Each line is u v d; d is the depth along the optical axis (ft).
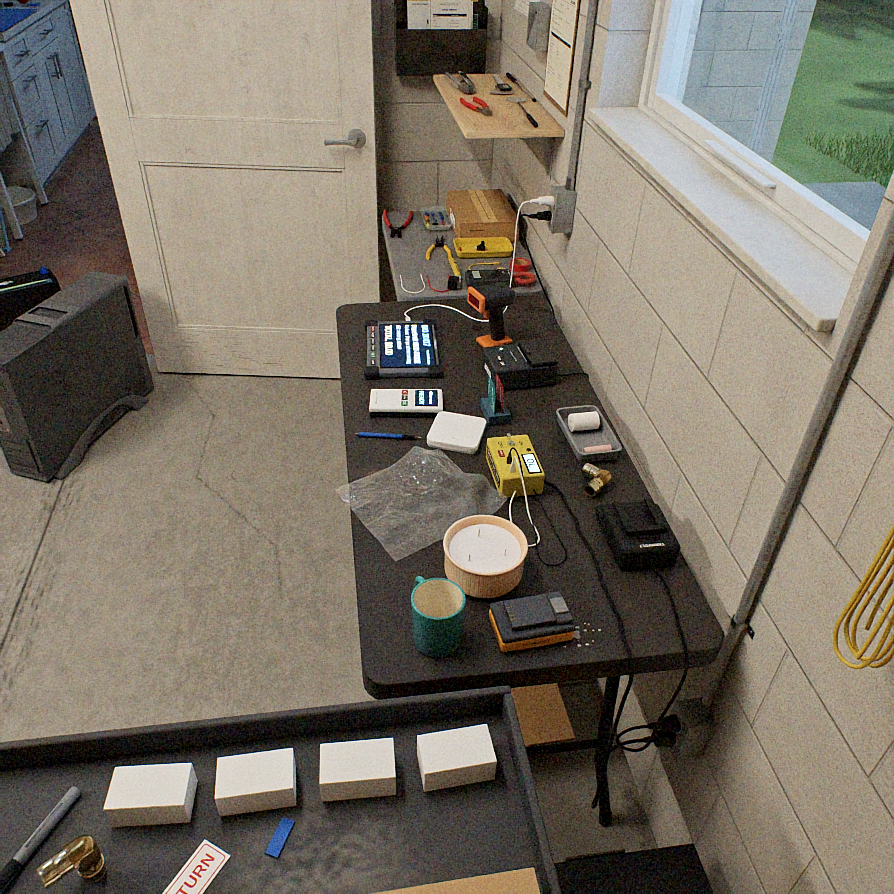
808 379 3.382
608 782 5.935
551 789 5.880
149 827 2.976
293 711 3.223
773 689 3.848
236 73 8.032
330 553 7.788
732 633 4.098
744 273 3.846
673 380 4.749
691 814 4.934
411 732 3.322
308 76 8.028
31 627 6.971
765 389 3.730
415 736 3.307
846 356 3.042
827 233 3.719
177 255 9.299
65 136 16.489
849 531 3.177
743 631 4.106
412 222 8.390
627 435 5.581
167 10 7.695
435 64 8.425
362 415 5.520
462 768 3.060
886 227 2.749
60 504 8.267
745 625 4.034
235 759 3.058
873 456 3.001
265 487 8.563
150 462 8.861
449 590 3.907
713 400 4.257
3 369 7.597
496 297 5.986
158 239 9.157
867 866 3.213
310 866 2.876
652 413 5.105
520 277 7.369
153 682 6.546
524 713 5.896
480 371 6.023
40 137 15.069
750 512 3.949
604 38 5.486
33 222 14.301
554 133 6.509
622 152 5.303
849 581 3.200
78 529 7.974
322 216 8.946
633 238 5.217
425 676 3.792
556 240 6.988
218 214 8.970
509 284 7.145
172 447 9.090
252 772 3.017
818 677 3.463
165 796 2.933
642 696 5.648
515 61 7.987
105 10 7.680
